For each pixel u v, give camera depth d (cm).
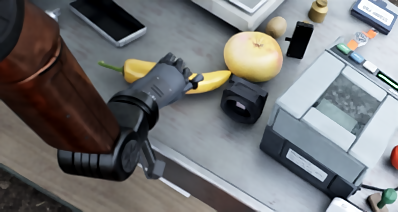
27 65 35.5
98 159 52.0
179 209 126.8
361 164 70.2
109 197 121.1
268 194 76.9
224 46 90.2
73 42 77.5
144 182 126.9
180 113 78.4
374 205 82.2
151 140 68.1
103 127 49.2
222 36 91.3
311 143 72.0
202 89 79.6
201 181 69.3
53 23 38.2
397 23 116.9
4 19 30.4
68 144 46.0
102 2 82.5
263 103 80.0
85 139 46.7
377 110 76.4
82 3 80.7
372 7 113.1
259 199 75.7
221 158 76.9
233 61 81.6
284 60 94.5
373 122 74.3
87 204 118.1
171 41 85.7
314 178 78.7
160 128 75.5
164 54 83.5
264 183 77.6
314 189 80.9
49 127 42.9
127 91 60.0
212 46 89.0
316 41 101.4
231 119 81.8
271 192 77.3
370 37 107.0
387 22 112.3
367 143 71.4
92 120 46.8
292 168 79.7
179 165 68.4
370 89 78.1
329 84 75.5
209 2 89.1
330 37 103.9
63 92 41.1
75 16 80.4
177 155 68.5
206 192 71.4
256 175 77.9
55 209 138.1
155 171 63.8
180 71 67.9
